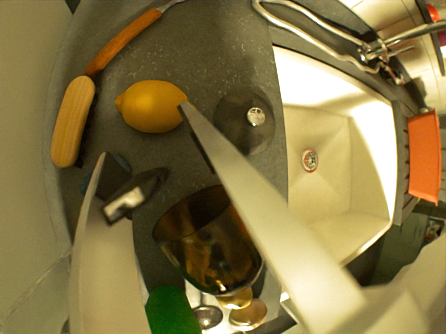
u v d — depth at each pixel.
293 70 0.286
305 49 0.244
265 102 0.186
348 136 0.629
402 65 0.306
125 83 0.146
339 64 0.273
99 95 0.138
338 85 0.328
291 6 0.200
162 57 0.155
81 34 0.118
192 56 0.165
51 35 0.100
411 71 0.304
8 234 0.062
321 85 0.343
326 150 0.582
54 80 0.115
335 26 0.246
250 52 0.185
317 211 0.581
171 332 0.088
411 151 0.389
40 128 0.134
